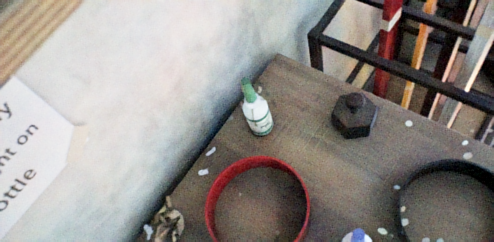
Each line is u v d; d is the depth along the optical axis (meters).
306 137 0.656
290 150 0.651
